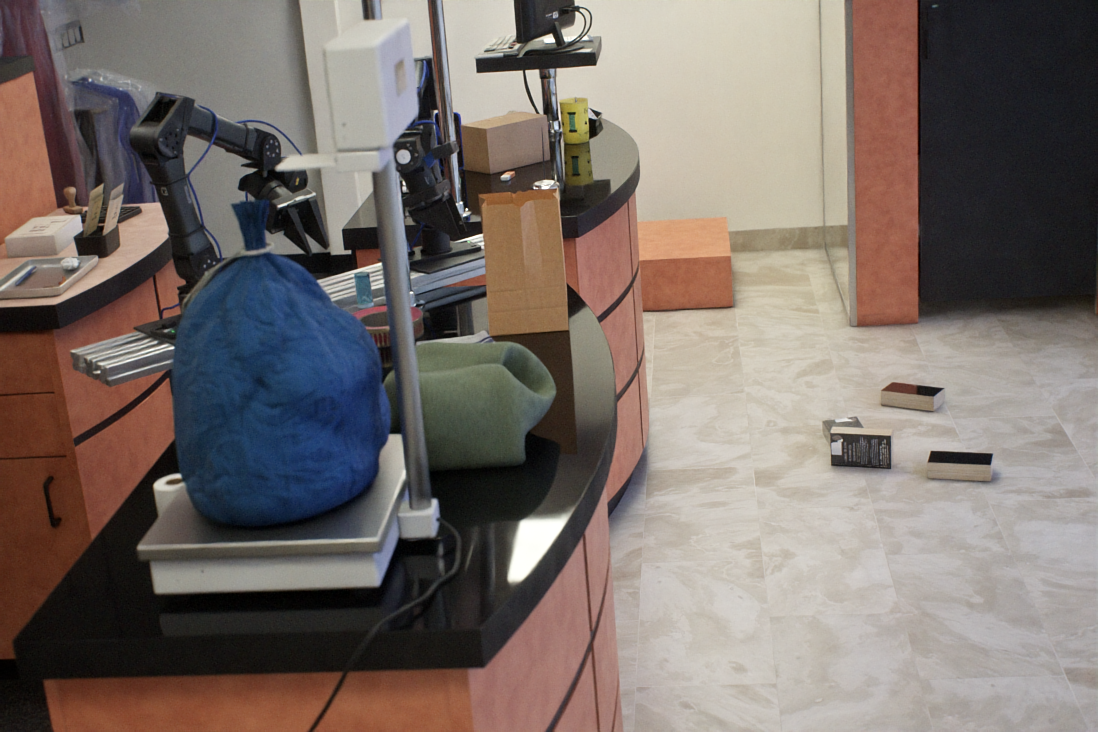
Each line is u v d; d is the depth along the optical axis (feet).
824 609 12.362
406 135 9.733
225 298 6.667
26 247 12.224
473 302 10.642
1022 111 17.874
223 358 6.510
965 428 15.610
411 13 21.662
